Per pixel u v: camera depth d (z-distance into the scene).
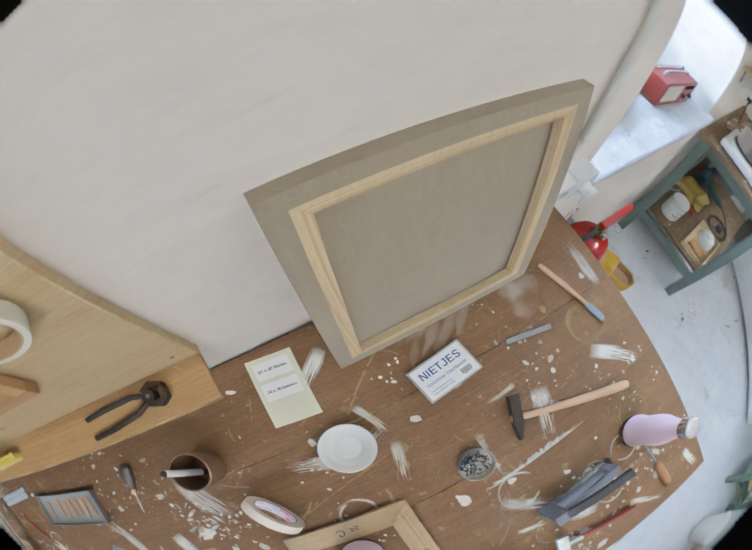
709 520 1.099
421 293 0.693
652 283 1.762
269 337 0.774
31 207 0.206
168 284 0.407
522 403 0.740
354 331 0.691
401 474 0.692
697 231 1.604
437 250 0.593
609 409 0.728
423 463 0.700
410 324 0.750
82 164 0.209
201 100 0.222
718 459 1.372
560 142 0.472
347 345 0.679
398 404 0.742
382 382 0.757
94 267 0.309
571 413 0.729
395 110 0.330
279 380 0.753
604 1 0.260
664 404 0.724
